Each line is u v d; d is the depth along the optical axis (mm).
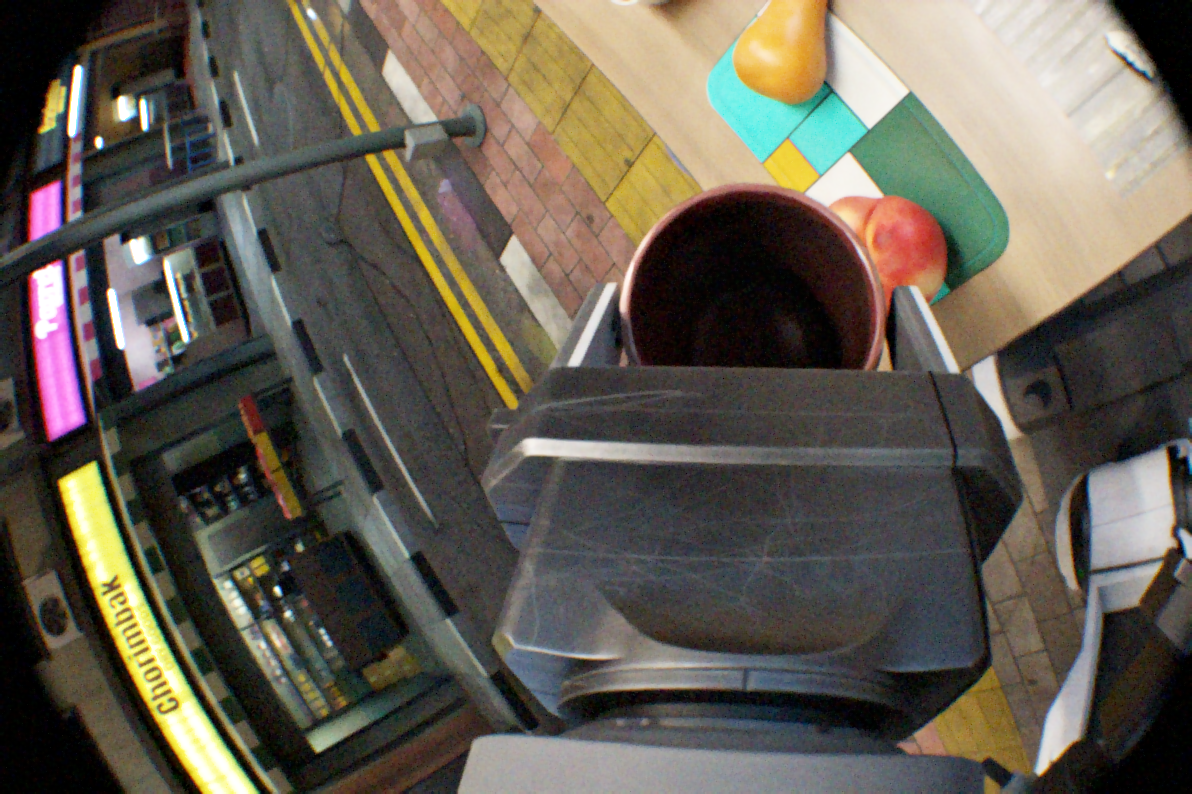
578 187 1661
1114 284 716
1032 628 1041
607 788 50
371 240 2943
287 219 4240
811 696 64
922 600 75
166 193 1197
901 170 346
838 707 67
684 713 71
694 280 252
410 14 1936
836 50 338
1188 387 538
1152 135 192
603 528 96
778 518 92
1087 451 728
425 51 1957
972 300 344
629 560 91
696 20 408
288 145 3636
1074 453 750
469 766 68
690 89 445
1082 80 216
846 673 66
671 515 96
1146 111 188
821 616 77
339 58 2546
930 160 326
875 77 328
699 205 167
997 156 289
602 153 1536
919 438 95
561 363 146
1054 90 235
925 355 129
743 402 109
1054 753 284
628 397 116
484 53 1720
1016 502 94
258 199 4992
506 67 1667
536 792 53
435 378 2922
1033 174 274
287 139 3619
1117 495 380
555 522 99
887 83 323
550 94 1582
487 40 1677
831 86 355
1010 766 1152
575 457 109
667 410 111
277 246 4828
